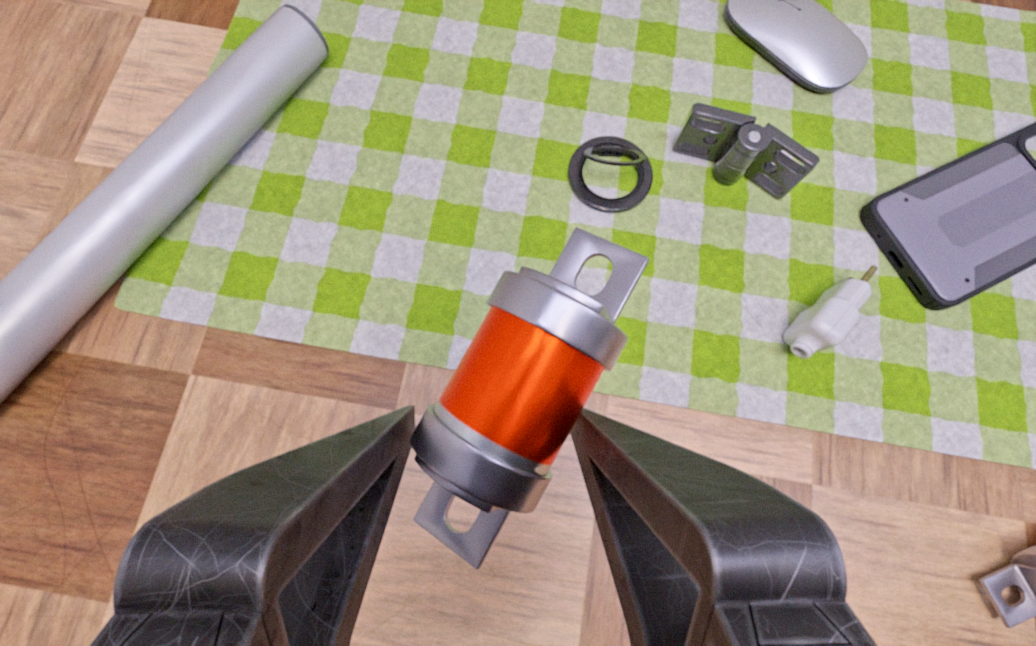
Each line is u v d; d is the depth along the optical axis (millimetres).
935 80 360
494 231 316
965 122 351
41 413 280
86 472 272
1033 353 306
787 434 290
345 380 290
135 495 270
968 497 284
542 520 273
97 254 272
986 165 327
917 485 285
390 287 304
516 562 267
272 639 68
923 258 306
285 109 336
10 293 256
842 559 69
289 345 295
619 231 319
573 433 142
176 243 307
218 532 67
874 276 316
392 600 260
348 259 308
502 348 120
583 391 124
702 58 359
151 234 291
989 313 312
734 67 357
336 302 300
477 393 119
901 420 292
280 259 306
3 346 255
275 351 294
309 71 328
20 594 255
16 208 313
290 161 325
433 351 294
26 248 306
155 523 68
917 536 277
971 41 371
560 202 323
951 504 283
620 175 330
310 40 317
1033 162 327
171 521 69
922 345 305
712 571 68
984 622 266
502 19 362
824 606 68
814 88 346
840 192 332
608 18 366
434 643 255
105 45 349
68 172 321
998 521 281
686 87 351
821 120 347
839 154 340
